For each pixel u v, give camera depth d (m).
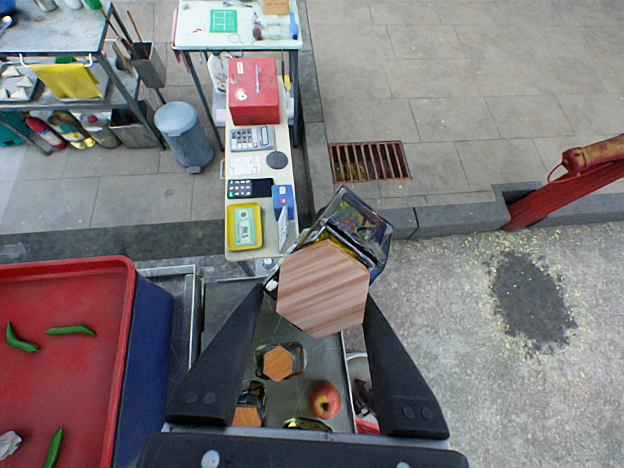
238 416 0.399
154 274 0.533
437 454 0.093
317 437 0.102
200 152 1.695
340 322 0.149
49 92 1.473
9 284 0.366
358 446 0.093
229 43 1.210
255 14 1.200
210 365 0.117
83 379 0.330
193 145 1.614
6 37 1.195
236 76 0.941
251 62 0.973
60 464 0.299
